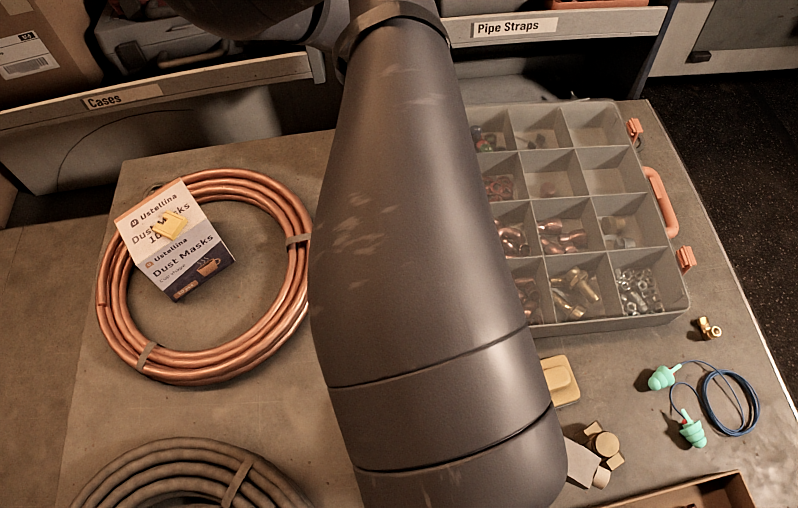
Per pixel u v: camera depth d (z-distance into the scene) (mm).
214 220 843
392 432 131
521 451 128
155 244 670
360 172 142
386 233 136
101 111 850
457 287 134
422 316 132
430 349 130
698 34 1201
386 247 136
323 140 914
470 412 127
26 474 857
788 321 1395
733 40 1214
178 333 736
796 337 1365
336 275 142
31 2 691
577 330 651
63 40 766
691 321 661
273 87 1025
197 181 855
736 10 1129
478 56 1134
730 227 1599
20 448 886
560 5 765
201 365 677
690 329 655
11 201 1239
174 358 686
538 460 129
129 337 707
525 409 132
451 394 128
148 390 691
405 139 140
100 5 881
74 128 1060
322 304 146
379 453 134
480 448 125
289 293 723
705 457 563
